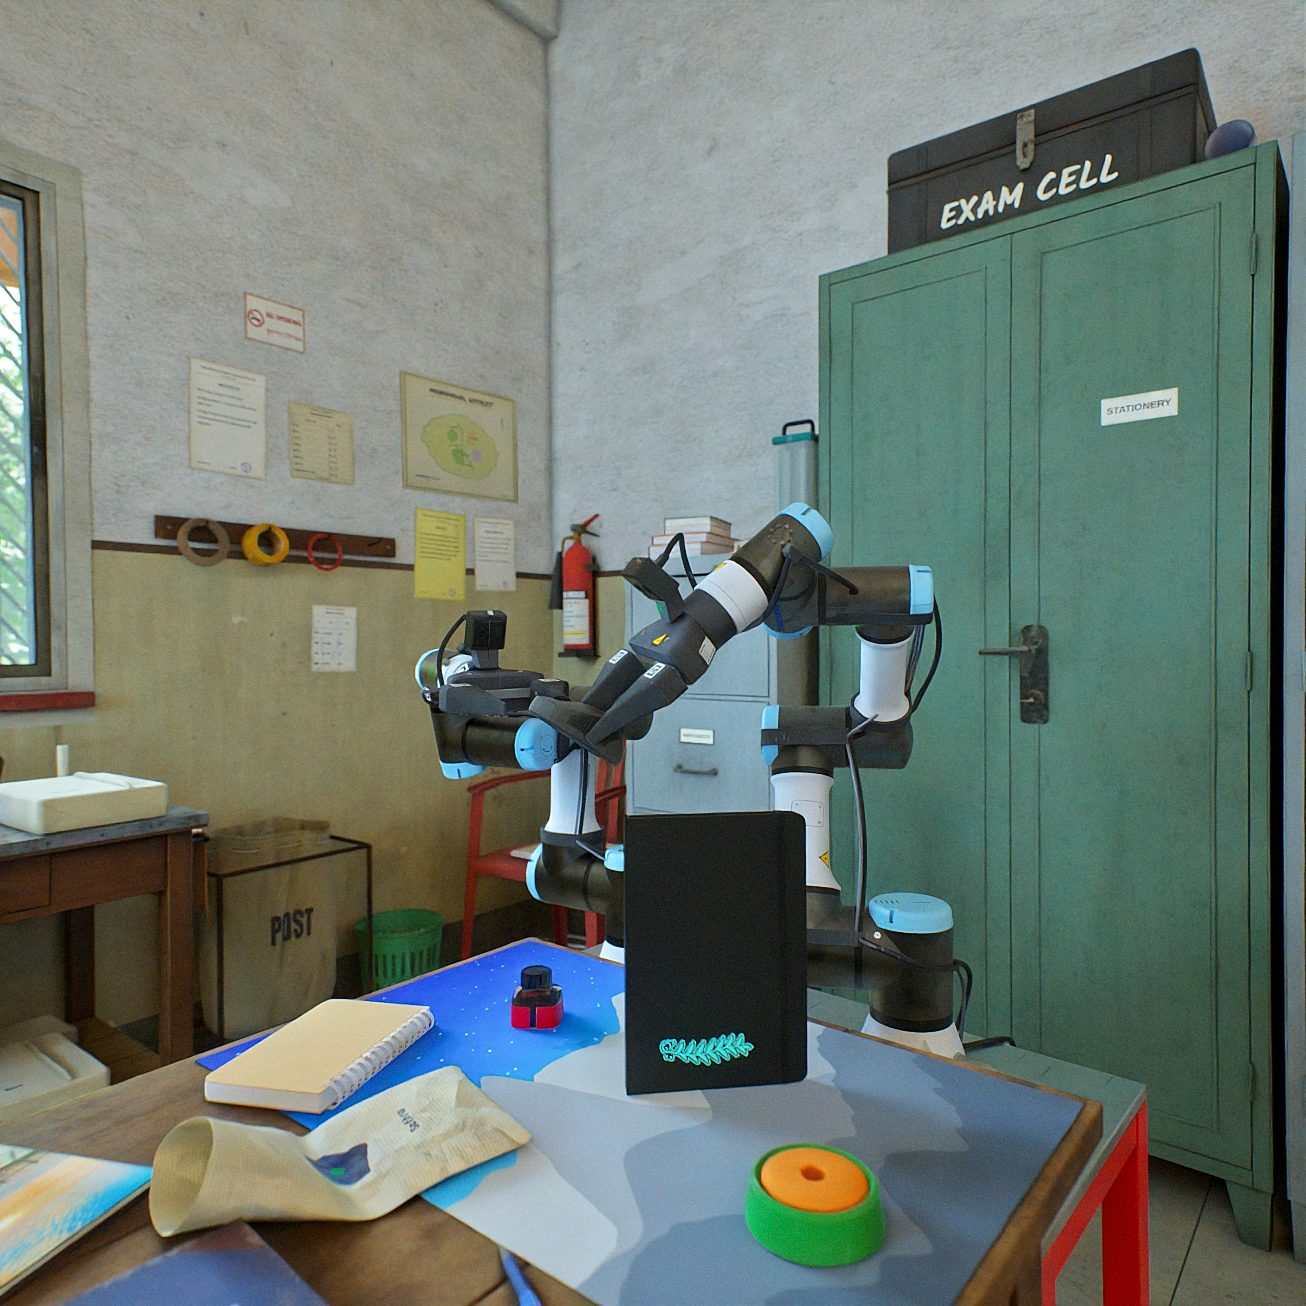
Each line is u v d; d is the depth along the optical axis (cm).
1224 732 169.3
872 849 213.4
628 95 322.2
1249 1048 168.0
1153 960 177.3
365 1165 60.0
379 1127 62.7
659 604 87.9
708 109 301.0
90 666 226.1
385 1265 51.5
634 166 321.0
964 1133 64.4
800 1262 50.9
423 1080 67.0
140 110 235.4
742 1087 70.9
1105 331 180.7
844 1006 124.5
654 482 317.7
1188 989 173.8
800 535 88.8
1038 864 190.0
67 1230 53.5
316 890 240.0
